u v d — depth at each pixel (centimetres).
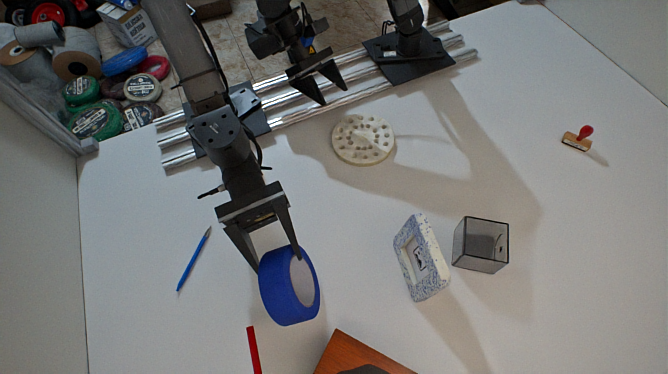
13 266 53.7
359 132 81.1
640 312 60.1
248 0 238.7
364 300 64.0
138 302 66.1
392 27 215.8
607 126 80.0
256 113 84.4
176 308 65.1
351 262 67.6
